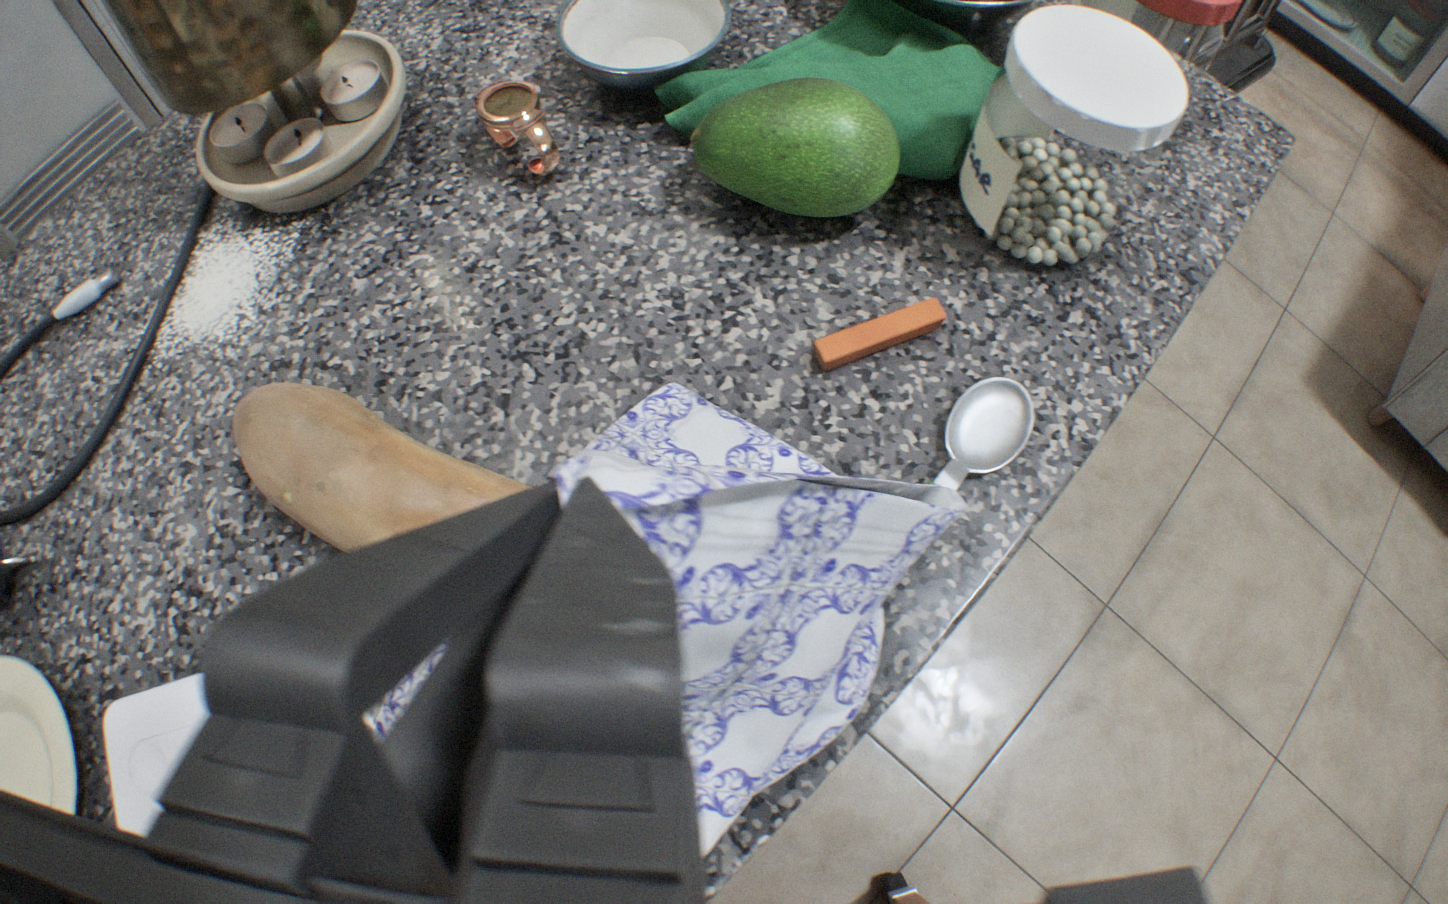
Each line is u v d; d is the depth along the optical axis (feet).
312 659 0.229
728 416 1.052
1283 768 3.266
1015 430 1.088
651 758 0.227
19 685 0.860
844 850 3.189
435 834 0.314
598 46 1.379
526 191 1.278
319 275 1.209
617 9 1.385
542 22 1.480
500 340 1.154
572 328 1.162
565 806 0.212
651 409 1.033
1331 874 3.012
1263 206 4.807
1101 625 3.609
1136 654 3.544
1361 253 4.675
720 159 1.133
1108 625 3.608
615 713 0.225
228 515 1.029
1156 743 3.356
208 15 0.863
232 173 1.236
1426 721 3.308
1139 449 4.008
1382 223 4.819
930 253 1.227
